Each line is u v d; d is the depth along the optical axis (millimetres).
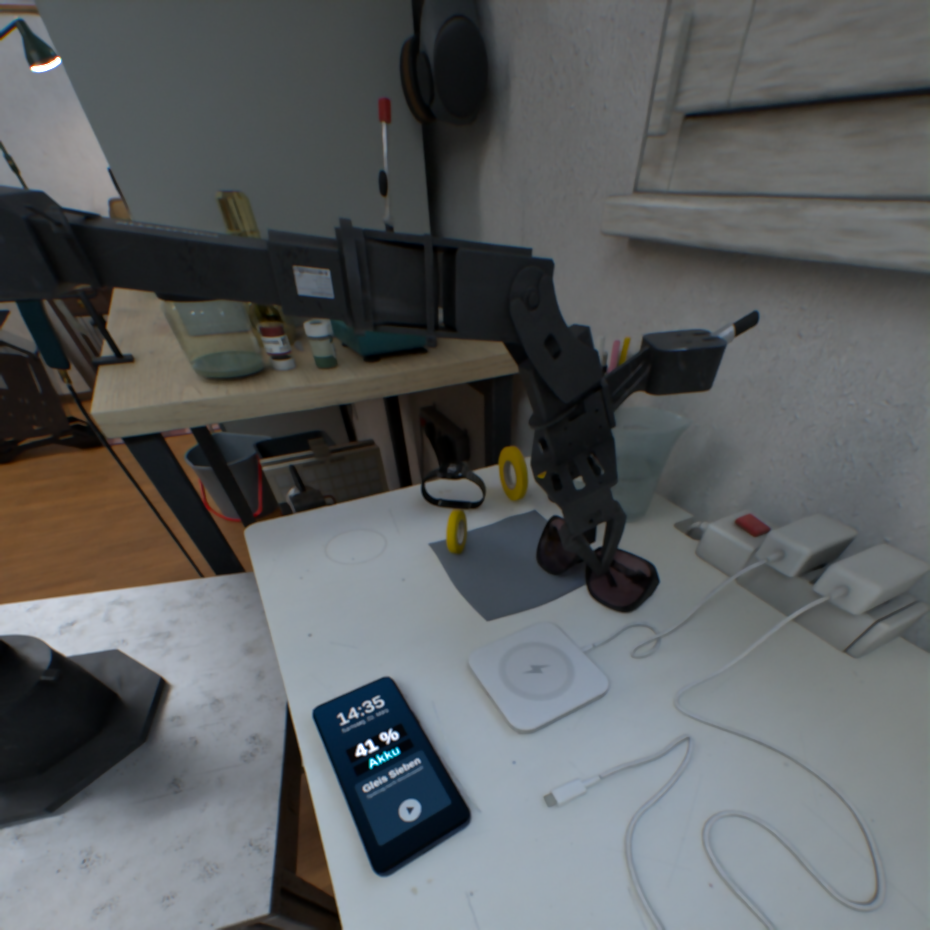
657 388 283
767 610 409
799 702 338
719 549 440
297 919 368
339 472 1233
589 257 545
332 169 676
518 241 648
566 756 308
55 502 2051
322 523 523
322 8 582
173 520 1953
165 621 538
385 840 261
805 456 407
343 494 1282
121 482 2186
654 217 418
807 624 389
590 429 307
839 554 380
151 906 328
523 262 234
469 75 554
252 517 1314
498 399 718
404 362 636
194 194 632
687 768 301
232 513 1920
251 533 508
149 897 332
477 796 289
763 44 329
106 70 542
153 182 610
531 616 409
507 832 272
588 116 485
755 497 462
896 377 337
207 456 1157
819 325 366
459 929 238
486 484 587
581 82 479
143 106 569
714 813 280
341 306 227
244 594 572
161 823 369
